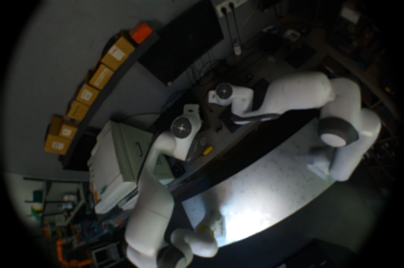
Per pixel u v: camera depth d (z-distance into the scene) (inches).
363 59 18.23
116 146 24.24
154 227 9.84
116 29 18.44
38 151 21.65
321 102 9.06
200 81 41.76
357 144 8.34
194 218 33.38
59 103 20.07
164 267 8.05
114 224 40.54
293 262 32.05
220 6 23.91
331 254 22.74
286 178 27.13
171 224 68.00
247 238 49.99
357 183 34.04
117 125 28.99
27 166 20.45
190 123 16.08
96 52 19.17
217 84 38.66
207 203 33.40
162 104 41.59
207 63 38.70
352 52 21.39
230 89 19.45
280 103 13.05
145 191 12.19
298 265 28.66
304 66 28.50
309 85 9.22
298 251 37.14
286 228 44.22
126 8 16.50
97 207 24.21
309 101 9.82
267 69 33.17
